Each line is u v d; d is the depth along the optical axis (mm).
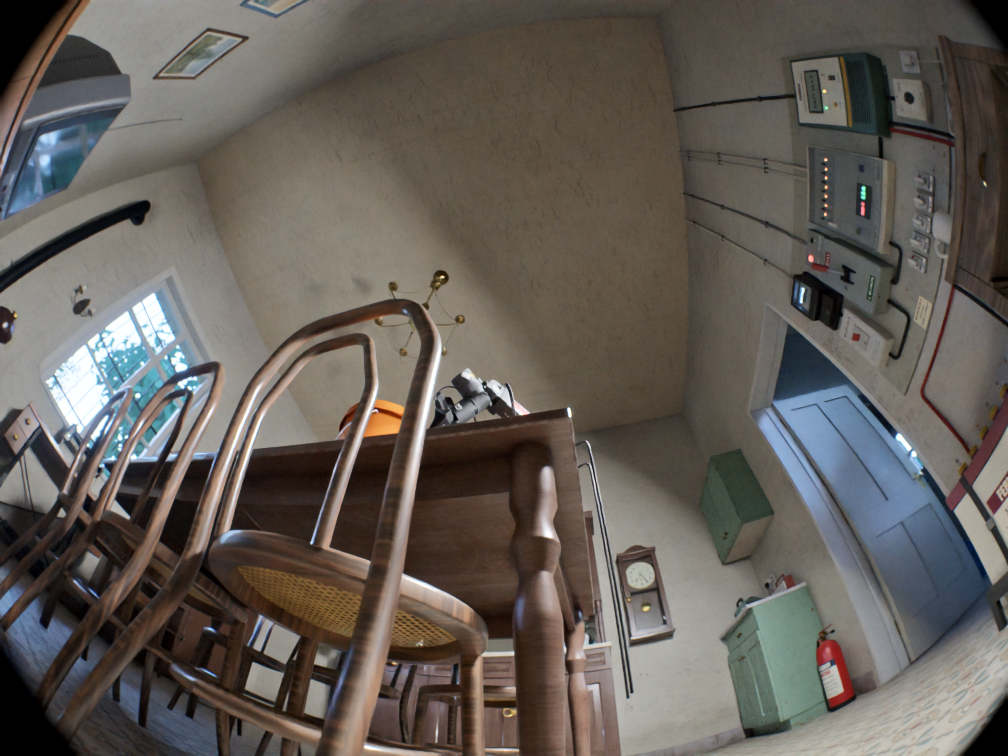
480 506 688
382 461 621
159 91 838
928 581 849
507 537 750
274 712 294
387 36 1664
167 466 681
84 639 126
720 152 1943
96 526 360
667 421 3979
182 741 288
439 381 3761
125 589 253
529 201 2817
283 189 2625
